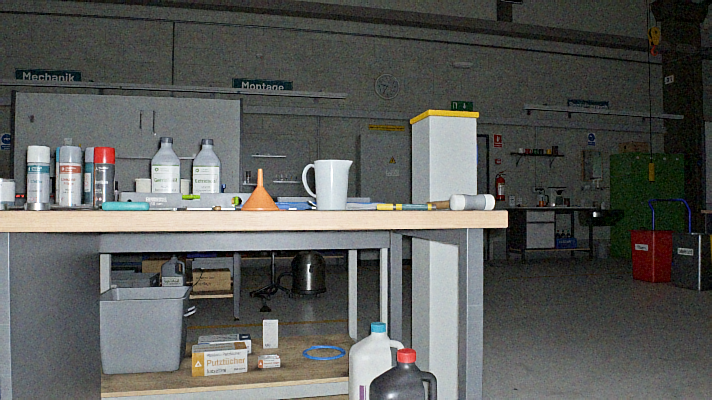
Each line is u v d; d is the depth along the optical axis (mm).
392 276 1742
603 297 4666
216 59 7105
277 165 7274
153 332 1874
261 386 1789
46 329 1096
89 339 1408
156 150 4257
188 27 7018
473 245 1142
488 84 8104
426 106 7846
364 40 7622
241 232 1634
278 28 7260
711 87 9229
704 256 4921
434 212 1070
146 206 1021
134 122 4217
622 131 8715
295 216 1000
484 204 1180
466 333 1138
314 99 7424
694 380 2365
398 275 1747
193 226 954
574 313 3974
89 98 4133
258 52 7246
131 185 4206
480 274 1146
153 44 6904
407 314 3992
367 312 4072
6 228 876
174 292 2162
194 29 7037
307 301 4549
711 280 4953
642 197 8207
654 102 8894
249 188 7177
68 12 6643
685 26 8907
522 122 8175
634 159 8177
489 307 4255
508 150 8174
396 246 1747
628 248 8199
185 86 6515
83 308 1359
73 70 6653
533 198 8273
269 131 7272
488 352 2922
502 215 1107
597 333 3326
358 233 1726
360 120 7593
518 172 8213
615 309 4105
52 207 993
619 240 8408
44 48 6568
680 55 8865
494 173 8109
